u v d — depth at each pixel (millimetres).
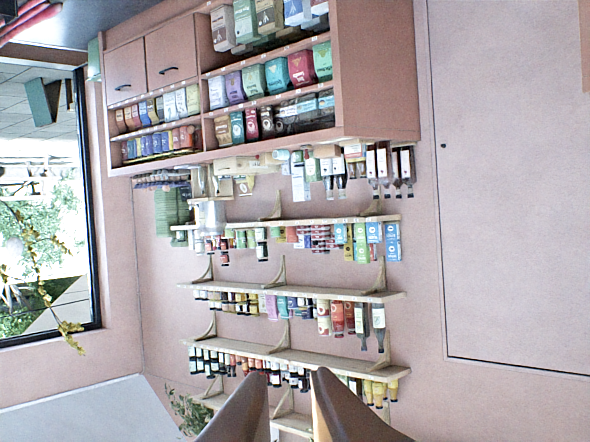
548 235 2659
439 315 3069
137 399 4892
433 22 2990
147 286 4994
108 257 4945
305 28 3038
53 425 4403
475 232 2903
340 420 69
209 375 4221
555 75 2595
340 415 71
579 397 2608
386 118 2873
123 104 3945
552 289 2662
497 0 2754
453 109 2943
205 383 4512
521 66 2696
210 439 66
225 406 77
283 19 3041
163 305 4844
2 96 5873
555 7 2578
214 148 3410
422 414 3179
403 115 2972
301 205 3701
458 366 3011
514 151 2743
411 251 3163
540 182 2669
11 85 5447
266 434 81
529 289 2734
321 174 3215
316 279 3652
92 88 4918
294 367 3571
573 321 2607
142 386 5025
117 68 3954
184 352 4679
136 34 3820
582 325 2582
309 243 3588
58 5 1382
